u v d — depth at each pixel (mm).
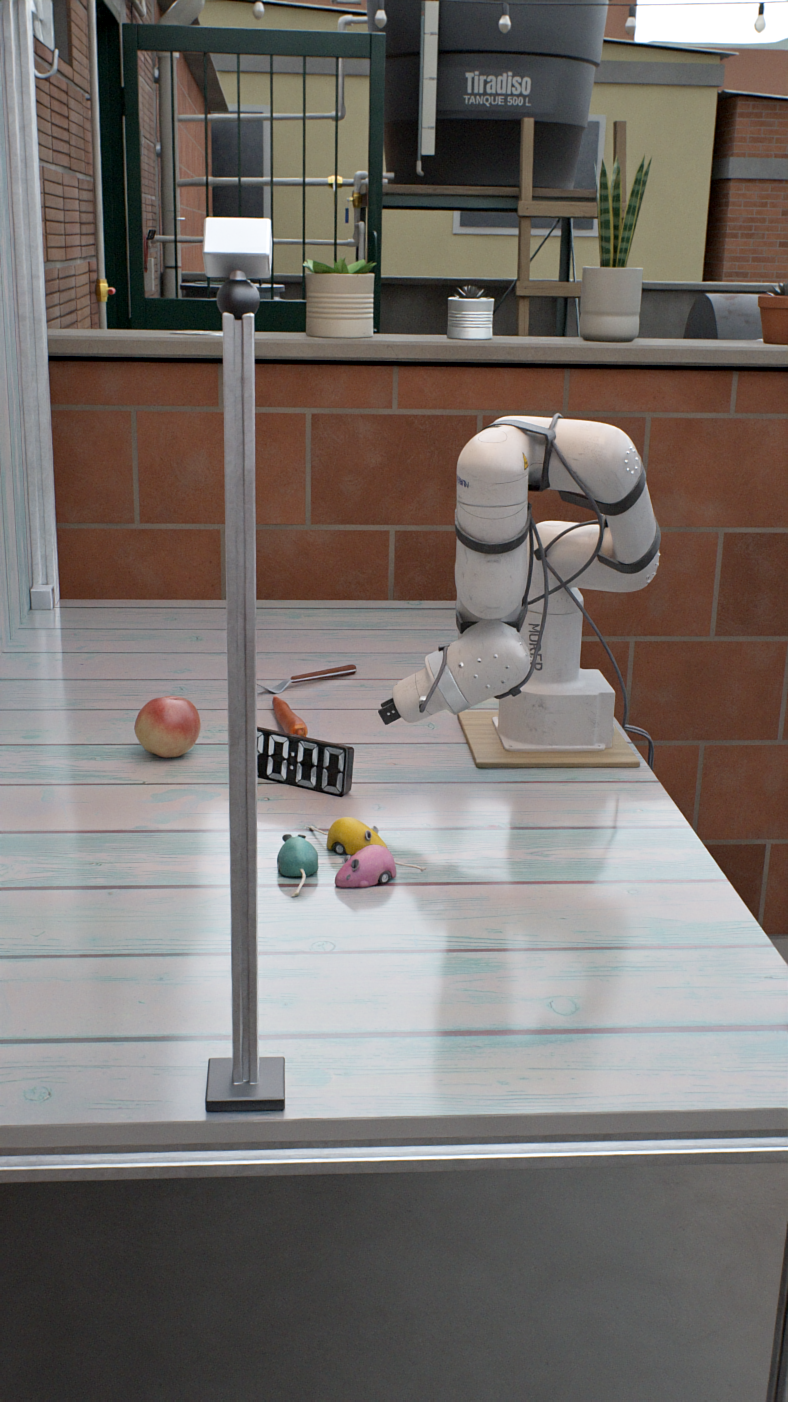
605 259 2696
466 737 1941
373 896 1482
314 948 1372
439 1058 1193
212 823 1656
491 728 1971
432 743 1934
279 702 2024
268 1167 1130
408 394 2694
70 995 1278
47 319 3298
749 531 2823
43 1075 1156
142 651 2327
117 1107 1116
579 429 1651
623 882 1527
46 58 3298
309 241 6092
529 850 1602
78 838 1607
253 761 1051
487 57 5638
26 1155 1112
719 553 2831
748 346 2690
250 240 941
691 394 2734
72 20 3739
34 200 2400
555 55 5694
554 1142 1142
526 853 1594
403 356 2642
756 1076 1177
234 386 971
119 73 4965
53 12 3709
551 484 1679
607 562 1791
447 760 1872
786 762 2975
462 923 1428
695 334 6494
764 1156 1160
